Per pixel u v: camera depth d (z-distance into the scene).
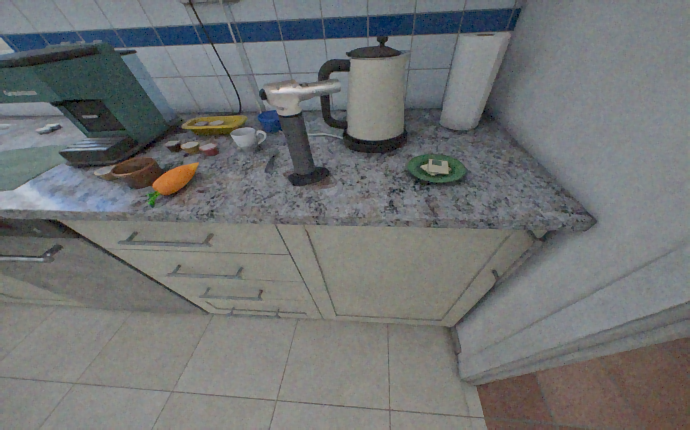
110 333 1.120
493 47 0.510
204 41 0.700
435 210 0.413
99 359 1.036
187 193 0.484
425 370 0.955
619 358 0.959
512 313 0.606
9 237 0.612
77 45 0.547
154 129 0.680
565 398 0.871
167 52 0.729
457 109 0.626
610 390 0.883
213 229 0.535
